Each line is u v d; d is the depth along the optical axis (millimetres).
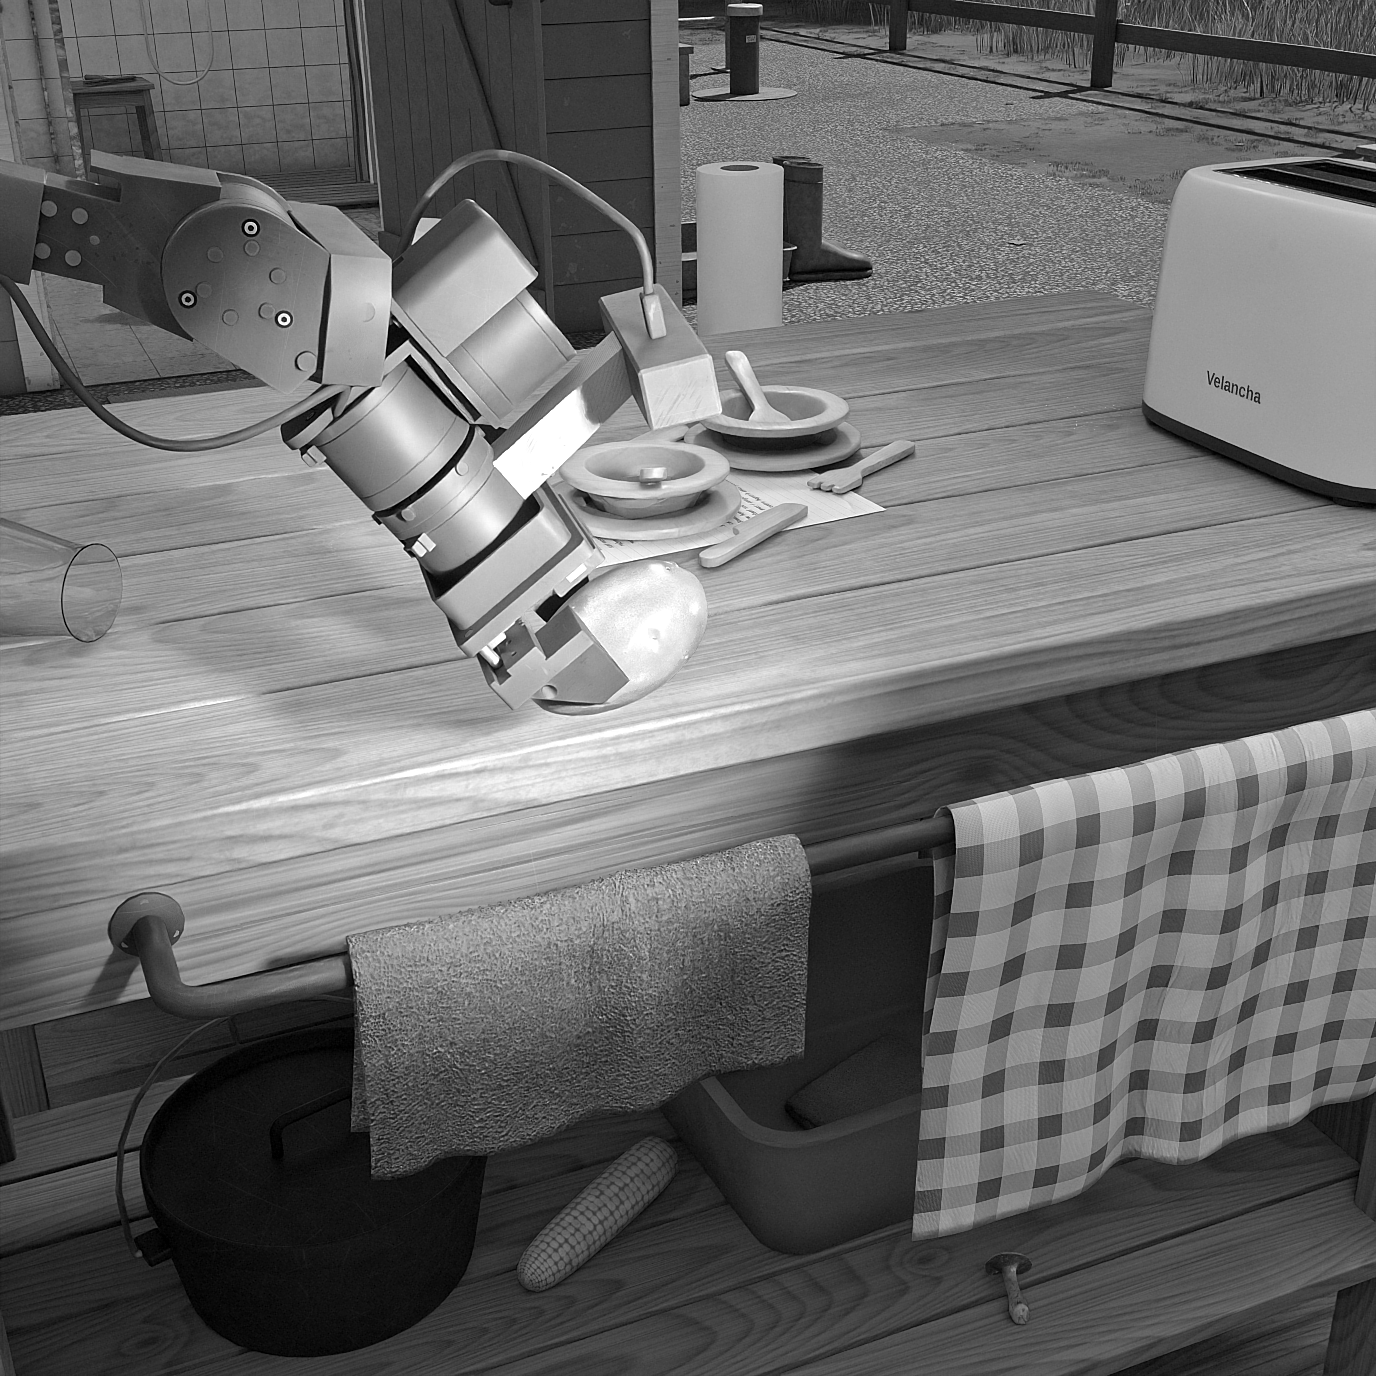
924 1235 1092
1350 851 1100
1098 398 1450
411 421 731
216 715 936
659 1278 1448
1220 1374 1636
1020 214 6756
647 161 5079
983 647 1003
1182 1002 1090
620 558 1134
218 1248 1312
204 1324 1410
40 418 1434
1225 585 1082
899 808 1081
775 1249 1466
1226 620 1052
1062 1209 1515
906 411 1424
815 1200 1429
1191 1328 1396
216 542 1175
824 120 9137
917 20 13334
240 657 1004
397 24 4465
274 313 691
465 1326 1404
